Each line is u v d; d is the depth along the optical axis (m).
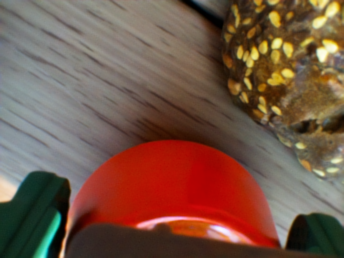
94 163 0.179
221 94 0.177
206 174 0.139
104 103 0.175
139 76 0.174
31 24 0.168
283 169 0.184
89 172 0.180
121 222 0.120
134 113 0.176
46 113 0.175
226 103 0.177
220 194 0.130
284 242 0.190
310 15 0.138
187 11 0.170
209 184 0.134
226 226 0.121
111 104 0.175
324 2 0.136
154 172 0.139
